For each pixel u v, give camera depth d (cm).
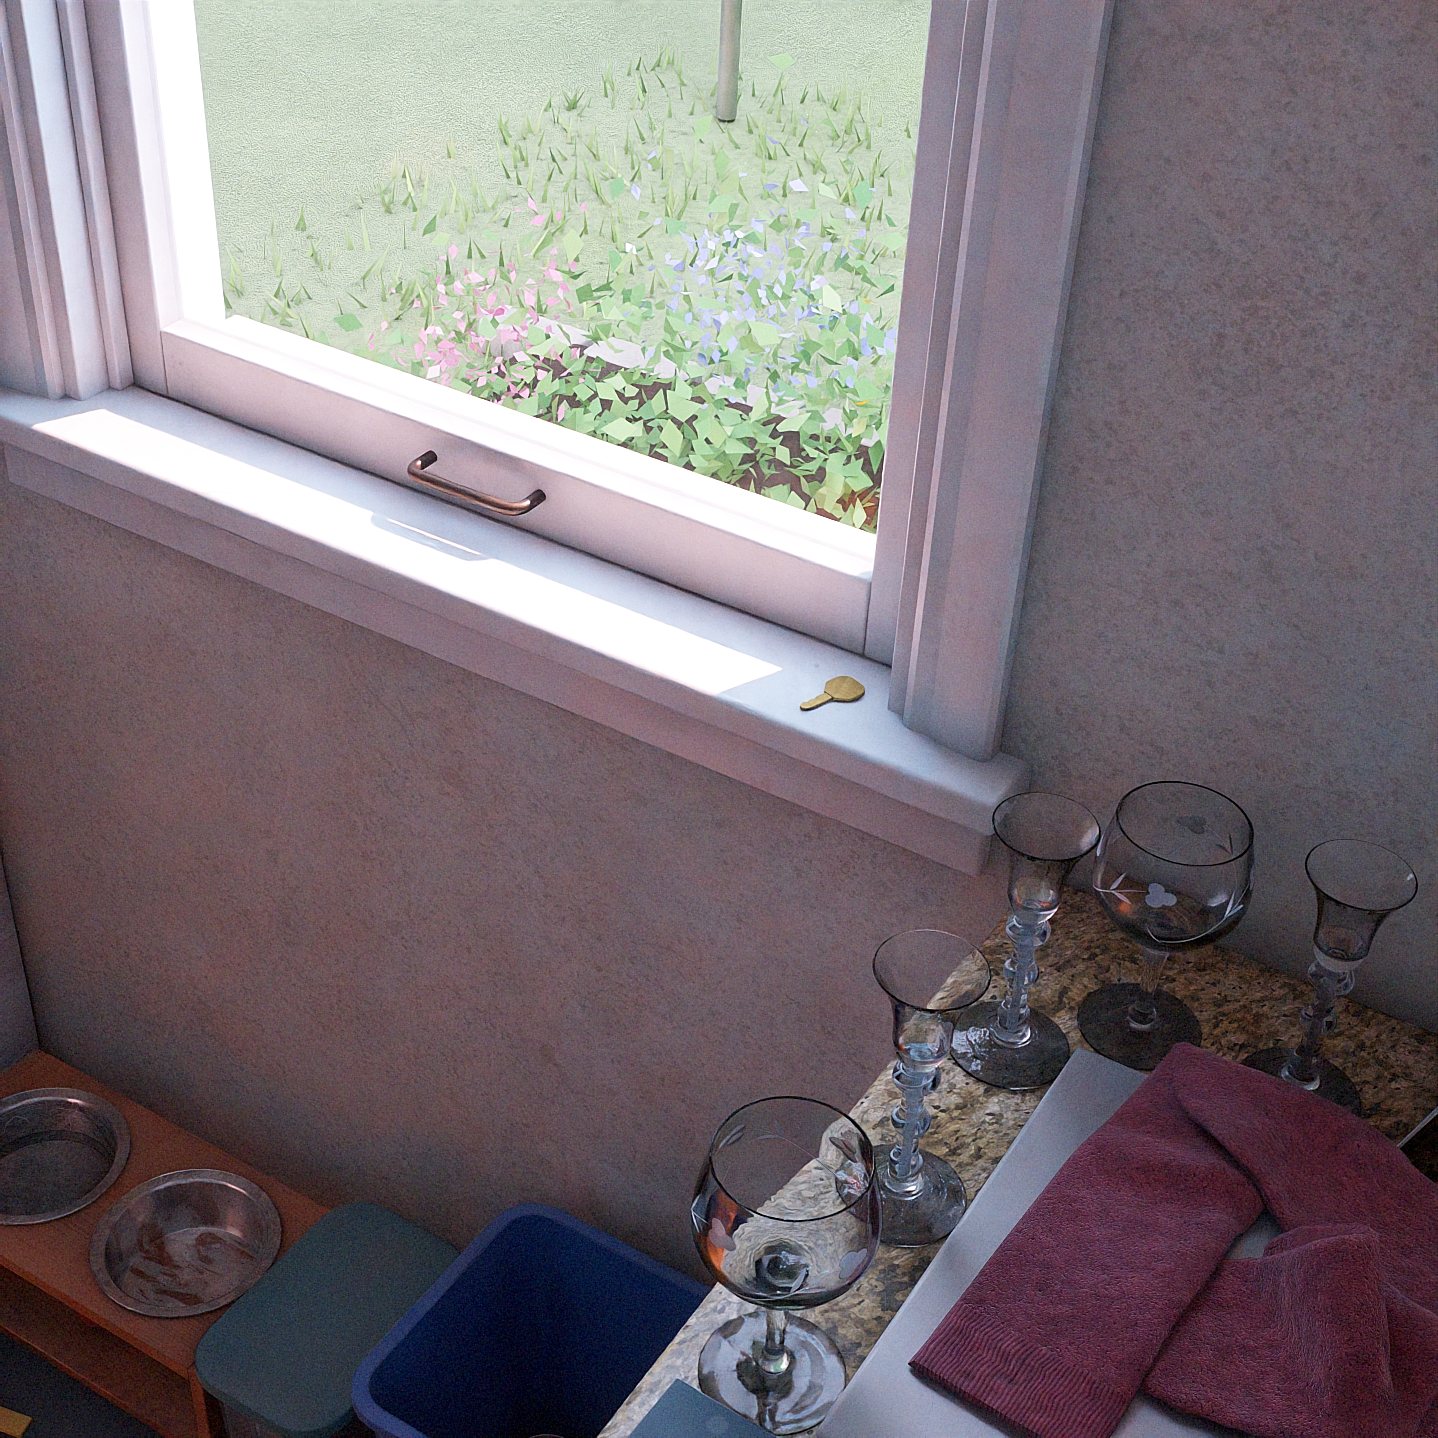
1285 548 118.6
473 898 174.3
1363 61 103.3
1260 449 116.5
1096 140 112.7
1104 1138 113.3
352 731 171.9
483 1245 179.8
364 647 165.8
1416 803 122.3
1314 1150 112.7
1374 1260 100.5
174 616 177.0
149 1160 206.0
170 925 201.6
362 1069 196.1
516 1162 190.1
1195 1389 100.9
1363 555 116.3
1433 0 100.2
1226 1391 101.0
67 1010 220.7
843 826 147.7
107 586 180.0
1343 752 123.2
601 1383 189.8
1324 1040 127.6
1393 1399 98.4
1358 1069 125.8
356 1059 195.8
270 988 197.6
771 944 157.7
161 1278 201.3
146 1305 191.6
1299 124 106.5
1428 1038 128.2
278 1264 190.8
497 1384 189.8
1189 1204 110.2
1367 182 106.1
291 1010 197.6
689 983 164.9
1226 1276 106.6
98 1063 222.8
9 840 209.8
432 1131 195.0
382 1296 188.8
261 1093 208.0
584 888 166.0
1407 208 105.7
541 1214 182.9
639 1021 170.6
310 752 176.3
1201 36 106.9
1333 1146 112.7
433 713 165.3
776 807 150.3
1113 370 118.9
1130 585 125.3
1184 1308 104.1
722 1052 167.0
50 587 184.5
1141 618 126.0
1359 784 123.7
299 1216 201.2
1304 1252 101.8
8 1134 211.3
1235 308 113.2
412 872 177.0
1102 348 118.6
